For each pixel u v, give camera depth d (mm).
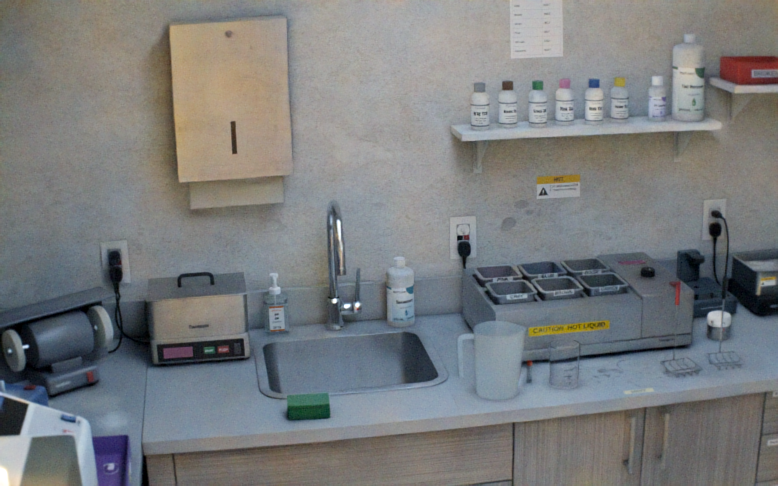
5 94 2725
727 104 3040
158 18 2738
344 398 2544
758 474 2657
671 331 2730
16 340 2505
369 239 2983
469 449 2504
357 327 2970
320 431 2400
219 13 2759
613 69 2960
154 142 2822
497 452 2518
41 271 2865
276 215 2925
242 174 2775
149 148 2824
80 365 2622
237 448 2415
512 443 2518
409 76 2880
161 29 2747
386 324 2985
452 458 2503
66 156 2795
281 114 2749
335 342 2900
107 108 2779
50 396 2571
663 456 2551
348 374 2924
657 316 2712
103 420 2448
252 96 2726
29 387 2370
